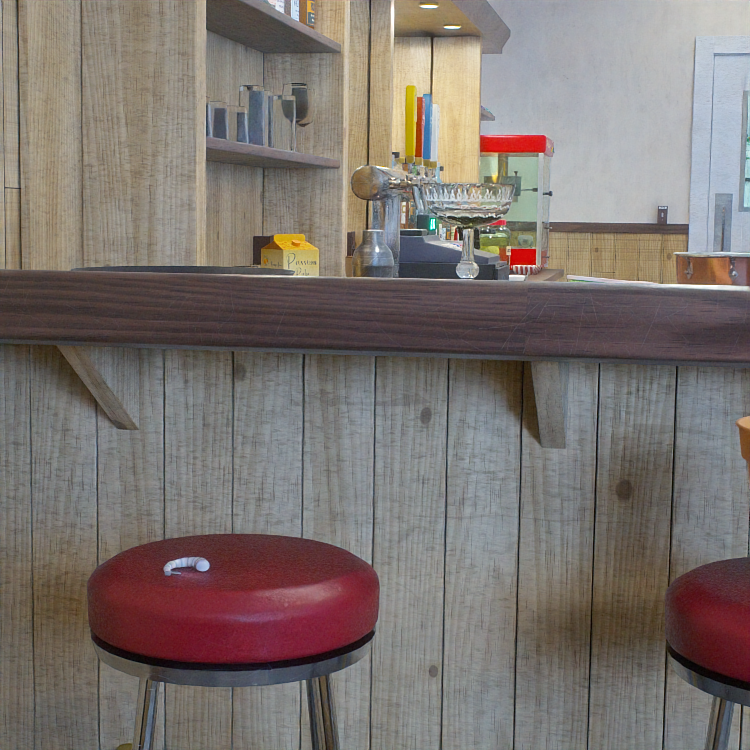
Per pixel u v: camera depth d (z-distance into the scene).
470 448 2.272
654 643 2.248
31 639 2.453
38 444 2.412
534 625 2.282
